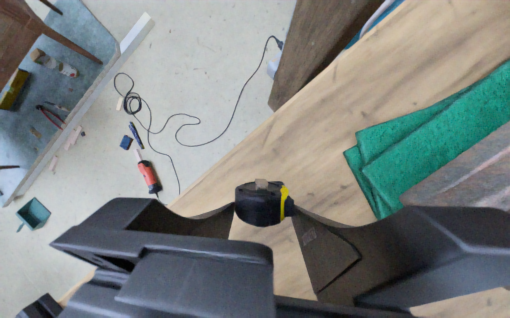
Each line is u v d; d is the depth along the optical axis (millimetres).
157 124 918
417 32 137
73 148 1014
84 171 1022
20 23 541
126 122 943
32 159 985
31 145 974
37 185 1089
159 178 954
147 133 933
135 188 984
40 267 1172
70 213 1075
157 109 908
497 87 116
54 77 899
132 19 870
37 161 994
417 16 136
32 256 1171
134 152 930
